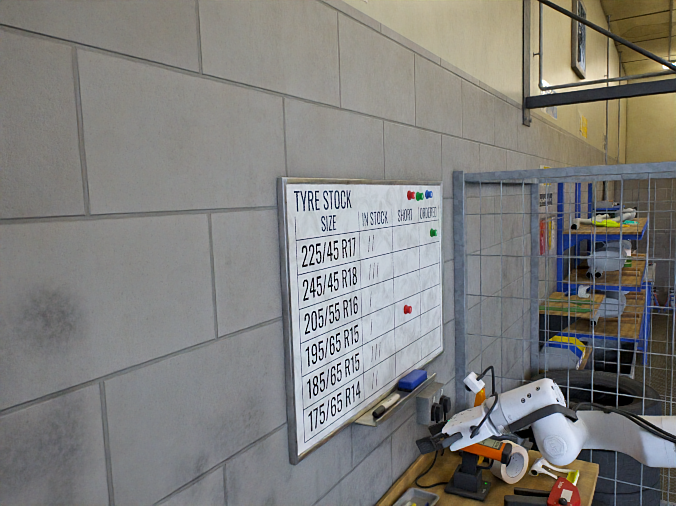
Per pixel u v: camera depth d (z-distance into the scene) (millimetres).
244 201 980
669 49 8077
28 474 655
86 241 713
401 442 1610
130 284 774
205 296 902
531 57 3016
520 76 2801
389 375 1498
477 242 2222
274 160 1052
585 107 5087
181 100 847
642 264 4555
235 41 949
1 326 624
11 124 628
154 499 821
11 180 629
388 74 1473
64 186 685
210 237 909
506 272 2650
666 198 7940
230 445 964
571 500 1471
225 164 935
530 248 3119
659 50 8137
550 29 3481
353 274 1309
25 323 647
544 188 3440
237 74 956
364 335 1365
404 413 1624
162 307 825
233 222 956
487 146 2312
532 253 3130
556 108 3730
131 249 774
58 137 677
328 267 1210
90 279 719
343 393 1281
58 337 683
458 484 1593
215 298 922
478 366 2278
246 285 990
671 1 5990
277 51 1052
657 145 10078
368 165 1387
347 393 1298
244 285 986
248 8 976
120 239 758
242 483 995
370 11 1376
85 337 715
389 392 1492
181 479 866
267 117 1031
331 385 1233
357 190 1315
